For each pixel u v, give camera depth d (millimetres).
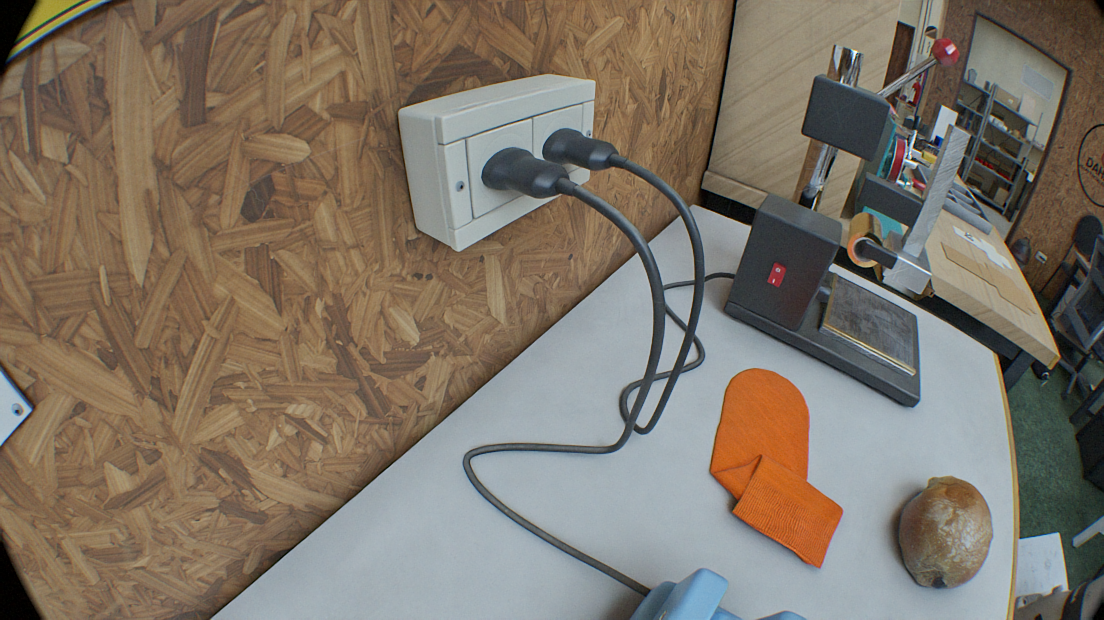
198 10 78
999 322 385
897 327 381
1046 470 904
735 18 455
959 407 322
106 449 97
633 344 395
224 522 168
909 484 263
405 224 217
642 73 347
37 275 57
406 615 200
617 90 327
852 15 351
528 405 337
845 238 520
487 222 213
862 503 258
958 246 527
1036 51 2169
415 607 205
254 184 135
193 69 90
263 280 157
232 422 163
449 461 293
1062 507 721
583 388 353
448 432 313
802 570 223
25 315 54
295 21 114
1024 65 2459
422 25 163
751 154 561
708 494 277
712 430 321
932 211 282
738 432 316
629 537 253
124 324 100
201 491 151
